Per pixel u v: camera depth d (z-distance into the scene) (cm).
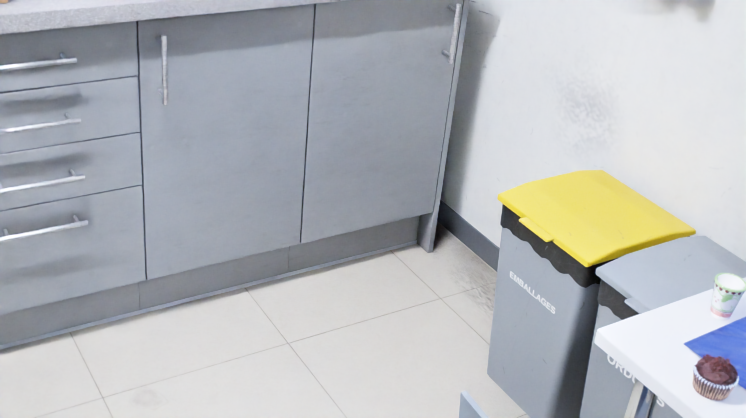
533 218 212.4
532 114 262.1
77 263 229.9
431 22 252.0
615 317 196.7
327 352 248.6
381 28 244.2
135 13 202.9
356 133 256.7
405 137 266.9
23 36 196.6
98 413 221.2
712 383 130.1
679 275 194.8
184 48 217.4
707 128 211.3
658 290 190.1
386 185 272.0
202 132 230.8
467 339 259.1
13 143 206.6
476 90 282.0
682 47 212.9
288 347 248.8
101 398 225.6
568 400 226.7
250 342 249.2
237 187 244.3
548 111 256.1
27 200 214.9
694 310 150.5
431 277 283.9
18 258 220.7
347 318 262.2
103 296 246.5
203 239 246.6
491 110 277.7
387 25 244.8
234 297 265.8
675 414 187.9
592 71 238.8
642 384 144.4
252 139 239.6
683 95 215.3
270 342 249.9
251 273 269.6
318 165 255.1
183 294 260.2
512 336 231.7
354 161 261.2
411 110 263.2
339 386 237.3
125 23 207.0
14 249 219.1
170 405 225.8
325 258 282.1
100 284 236.3
